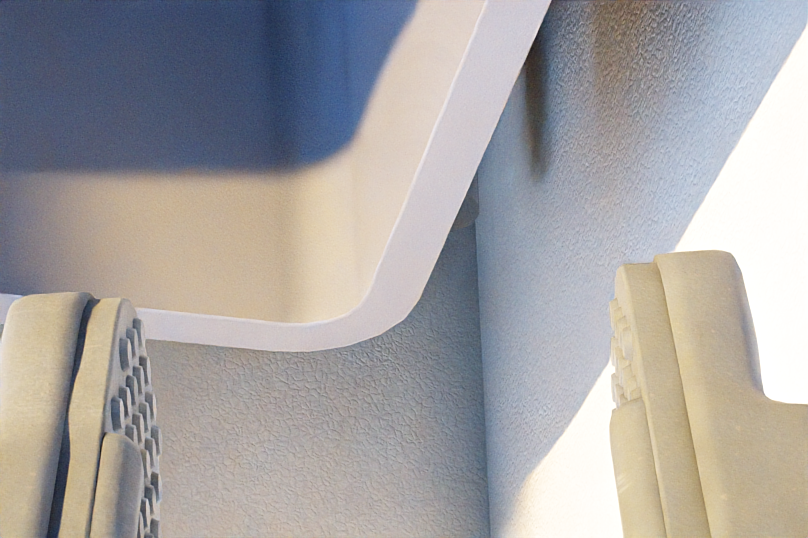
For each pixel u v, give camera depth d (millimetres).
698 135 630
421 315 843
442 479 808
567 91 764
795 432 184
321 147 680
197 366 809
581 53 752
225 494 785
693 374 192
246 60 695
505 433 795
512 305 804
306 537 783
